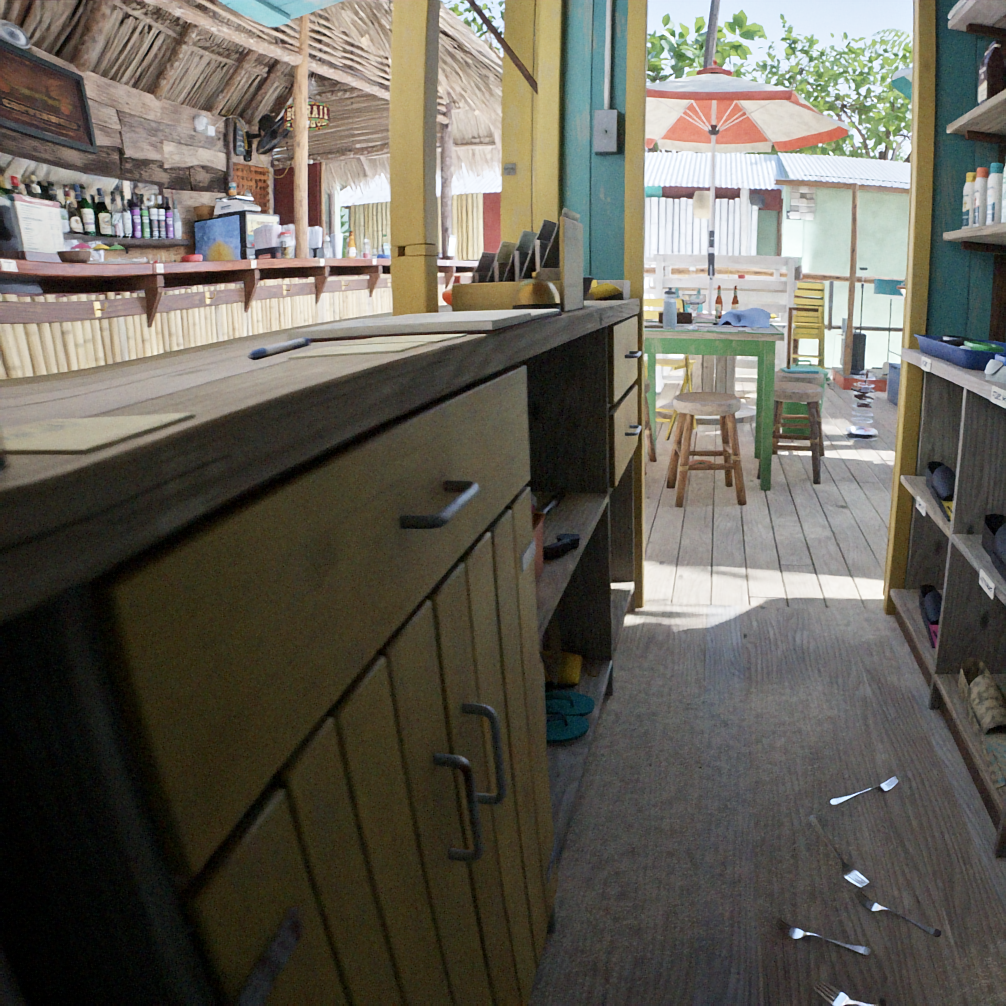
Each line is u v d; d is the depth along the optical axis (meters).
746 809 1.501
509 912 0.844
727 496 3.685
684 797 1.535
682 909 1.238
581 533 1.484
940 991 1.054
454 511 0.569
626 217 2.083
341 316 4.197
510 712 0.866
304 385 0.397
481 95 3.873
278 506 0.368
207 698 0.301
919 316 2.137
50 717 0.235
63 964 0.277
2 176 3.377
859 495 3.761
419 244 1.113
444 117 5.907
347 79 4.134
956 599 1.776
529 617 0.959
